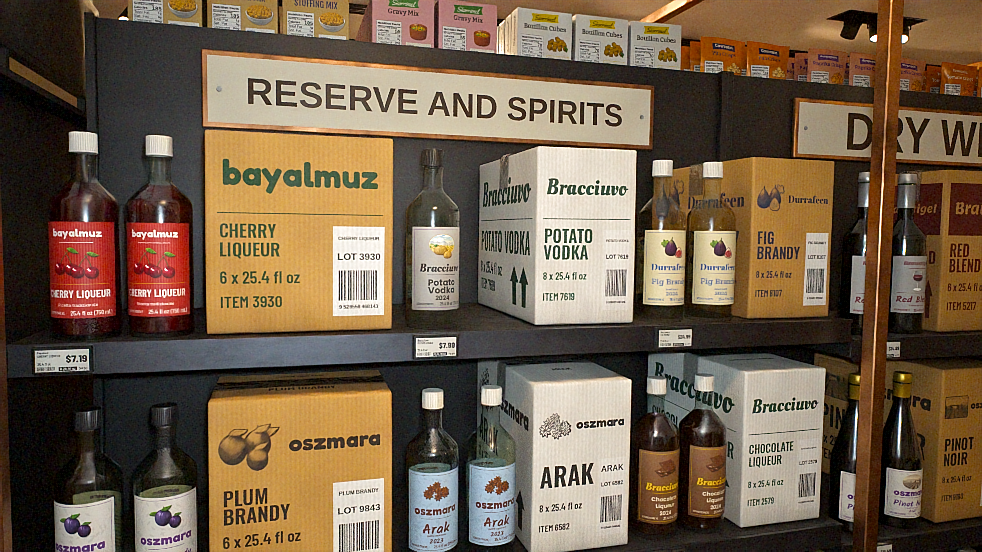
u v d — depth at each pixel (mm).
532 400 1072
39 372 842
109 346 868
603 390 1097
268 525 962
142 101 1218
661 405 1446
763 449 1197
